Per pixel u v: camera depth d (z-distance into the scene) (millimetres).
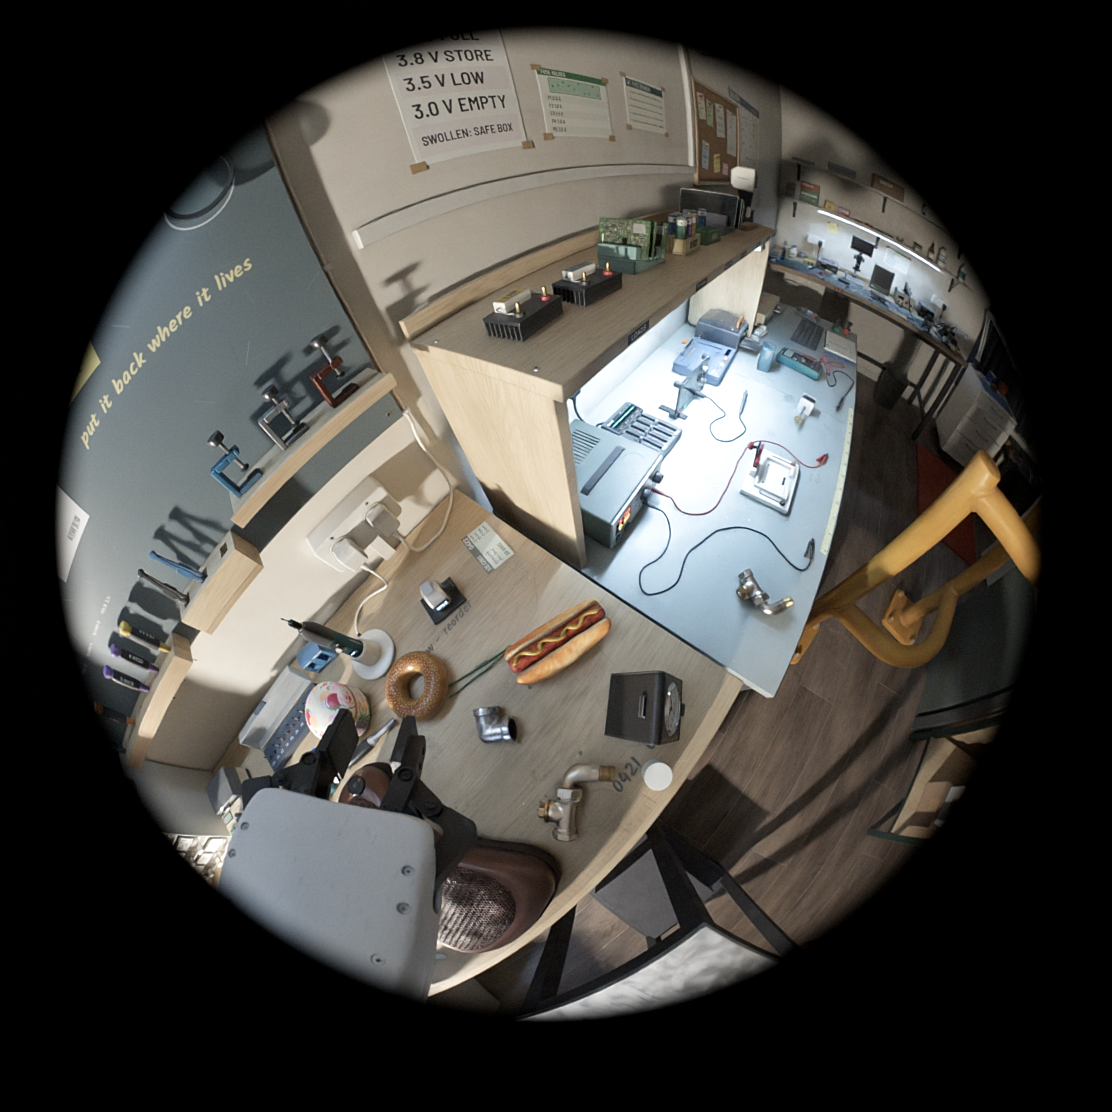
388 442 468
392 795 126
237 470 288
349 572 519
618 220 370
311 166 172
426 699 390
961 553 1058
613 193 509
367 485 453
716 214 513
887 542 1244
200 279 155
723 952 167
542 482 448
